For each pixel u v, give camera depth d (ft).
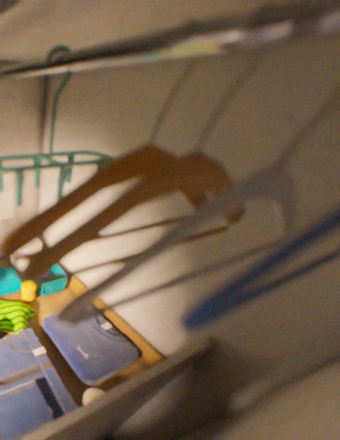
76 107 2.265
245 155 1.267
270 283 0.619
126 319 2.525
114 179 0.850
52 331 2.498
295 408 0.886
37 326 2.747
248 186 0.553
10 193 3.218
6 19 1.099
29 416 1.782
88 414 1.300
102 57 0.880
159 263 1.949
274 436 0.752
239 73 1.195
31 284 2.986
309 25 0.460
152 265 2.018
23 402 1.864
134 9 0.948
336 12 0.429
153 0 0.861
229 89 1.246
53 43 1.540
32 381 2.023
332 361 1.201
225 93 1.265
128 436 3.196
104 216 0.696
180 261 1.779
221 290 0.439
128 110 1.794
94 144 2.200
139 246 2.082
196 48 0.631
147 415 2.690
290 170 1.136
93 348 2.296
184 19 1.049
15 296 3.159
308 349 0.508
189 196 1.129
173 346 2.072
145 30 1.221
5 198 3.234
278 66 1.074
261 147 1.202
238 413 1.548
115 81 1.820
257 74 1.140
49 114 2.667
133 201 0.709
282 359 1.388
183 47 0.652
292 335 1.314
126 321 2.522
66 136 2.519
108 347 2.309
